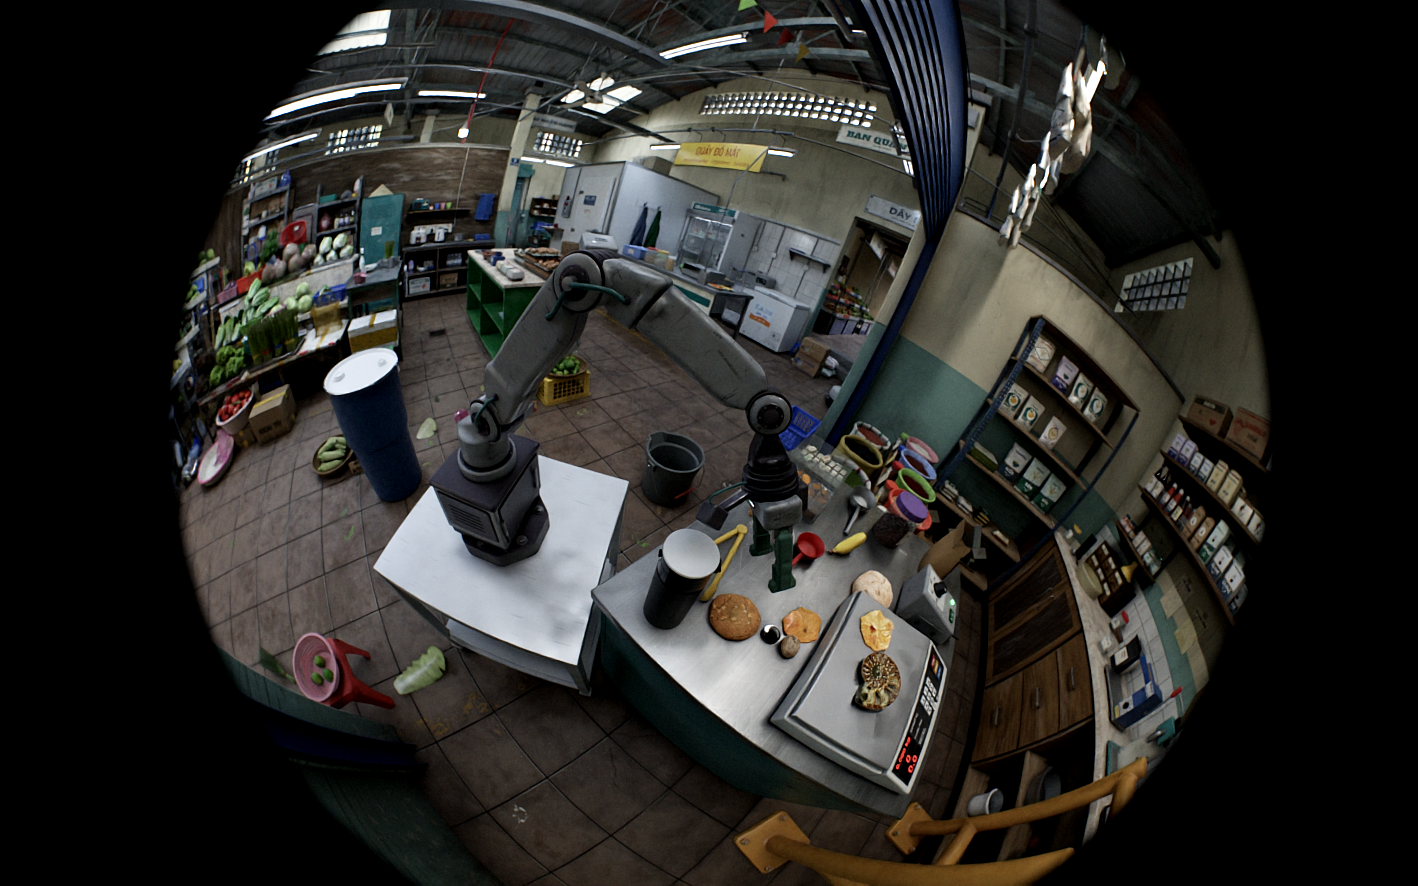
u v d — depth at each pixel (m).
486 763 0.419
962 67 0.344
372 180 1.323
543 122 2.775
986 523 1.626
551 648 0.450
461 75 1.814
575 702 0.767
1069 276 0.983
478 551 0.509
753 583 0.556
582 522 0.719
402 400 0.939
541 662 0.702
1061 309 1.107
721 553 0.594
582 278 0.267
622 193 3.763
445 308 2.819
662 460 1.856
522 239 7.174
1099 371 0.920
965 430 1.764
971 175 2.505
